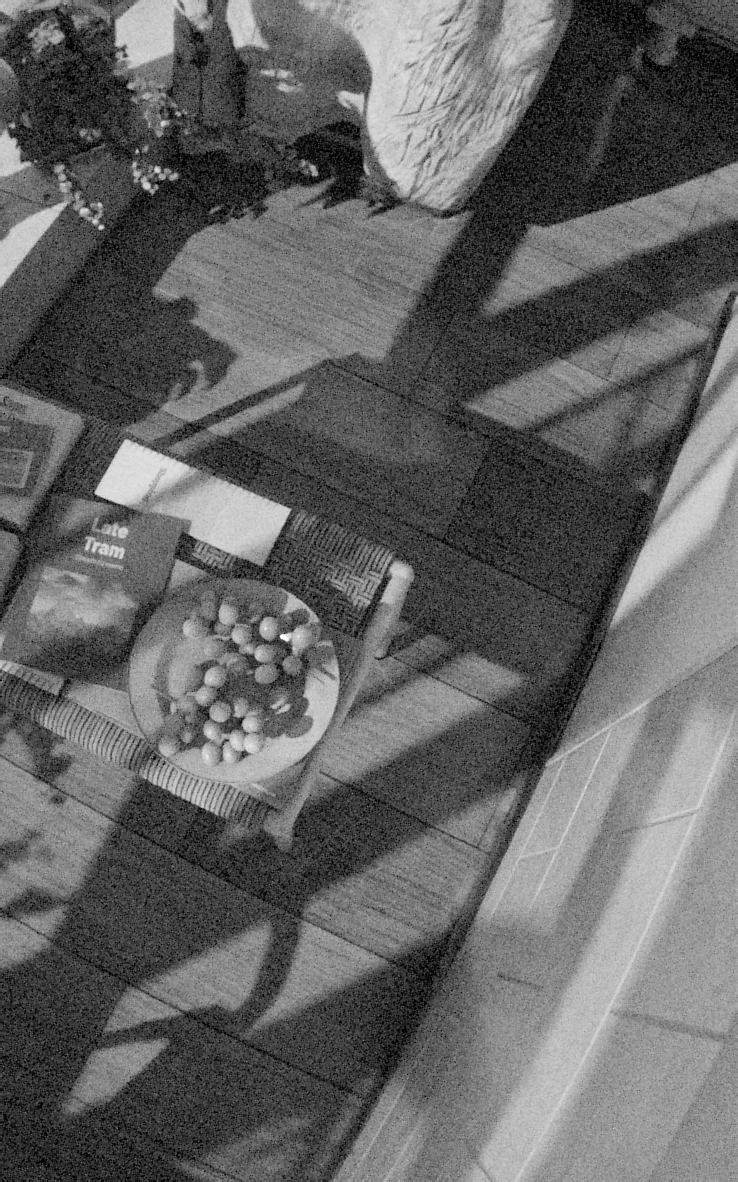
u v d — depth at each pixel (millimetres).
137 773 1073
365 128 1439
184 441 1600
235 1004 1341
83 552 1116
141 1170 1250
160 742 1024
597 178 1827
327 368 1655
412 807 1443
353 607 1132
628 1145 454
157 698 1060
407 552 1563
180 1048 1315
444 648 1519
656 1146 422
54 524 1124
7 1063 1287
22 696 1078
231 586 1097
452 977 1237
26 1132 1254
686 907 584
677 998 516
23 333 1614
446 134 1384
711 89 1951
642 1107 469
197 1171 1256
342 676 1094
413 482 1600
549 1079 647
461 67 1261
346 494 1587
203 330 1666
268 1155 1271
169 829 1413
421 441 1623
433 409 1642
